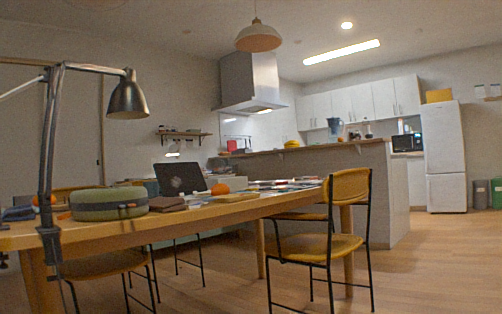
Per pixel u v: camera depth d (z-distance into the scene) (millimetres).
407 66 4343
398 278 1792
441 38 3408
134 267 1182
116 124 2966
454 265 1810
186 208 769
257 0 2577
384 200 2480
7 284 1785
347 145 2705
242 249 2962
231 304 1683
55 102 539
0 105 2098
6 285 1760
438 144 3549
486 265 1669
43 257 537
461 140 3338
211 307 1648
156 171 1005
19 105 2239
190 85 3733
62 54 2514
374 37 3502
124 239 700
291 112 5364
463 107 3802
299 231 3090
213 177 1380
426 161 3668
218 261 2591
